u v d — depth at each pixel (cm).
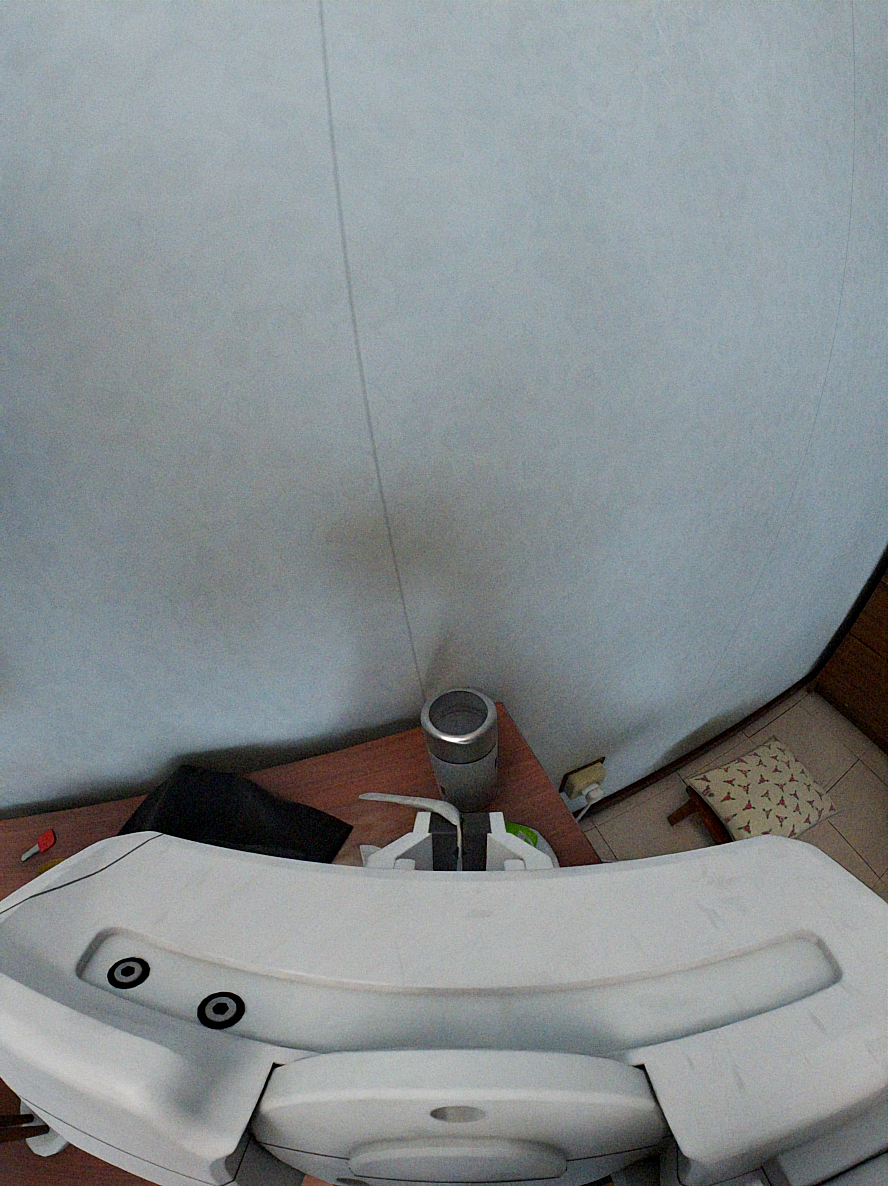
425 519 27.4
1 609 18.2
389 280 17.2
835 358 31.0
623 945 5.6
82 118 5.8
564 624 40.0
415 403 22.3
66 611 20.6
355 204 14.0
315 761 35.0
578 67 10.2
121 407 15.9
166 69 5.8
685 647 54.5
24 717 23.1
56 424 14.7
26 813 28.8
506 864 9.7
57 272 10.3
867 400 37.7
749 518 41.8
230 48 6.1
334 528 25.4
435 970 5.2
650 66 10.1
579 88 11.2
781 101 11.6
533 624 38.2
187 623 25.1
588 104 12.0
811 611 73.4
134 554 20.9
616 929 6.0
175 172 9.7
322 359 18.8
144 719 28.3
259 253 14.1
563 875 8.1
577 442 27.7
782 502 42.8
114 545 20.0
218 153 9.9
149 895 6.0
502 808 30.5
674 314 23.3
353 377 20.1
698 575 44.3
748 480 37.5
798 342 28.1
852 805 77.2
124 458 17.5
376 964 5.3
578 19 7.7
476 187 14.9
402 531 27.3
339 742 38.9
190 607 24.5
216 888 6.8
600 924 6.3
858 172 16.1
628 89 11.4
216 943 5.2
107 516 18.8
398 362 20.4
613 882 7.6
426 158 13.1
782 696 107.5
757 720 108.1
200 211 11.6
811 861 6.7
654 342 24.3
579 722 55.5
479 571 31.9
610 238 18.6
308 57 7.6
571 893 7.4
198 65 6.2
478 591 33.2
